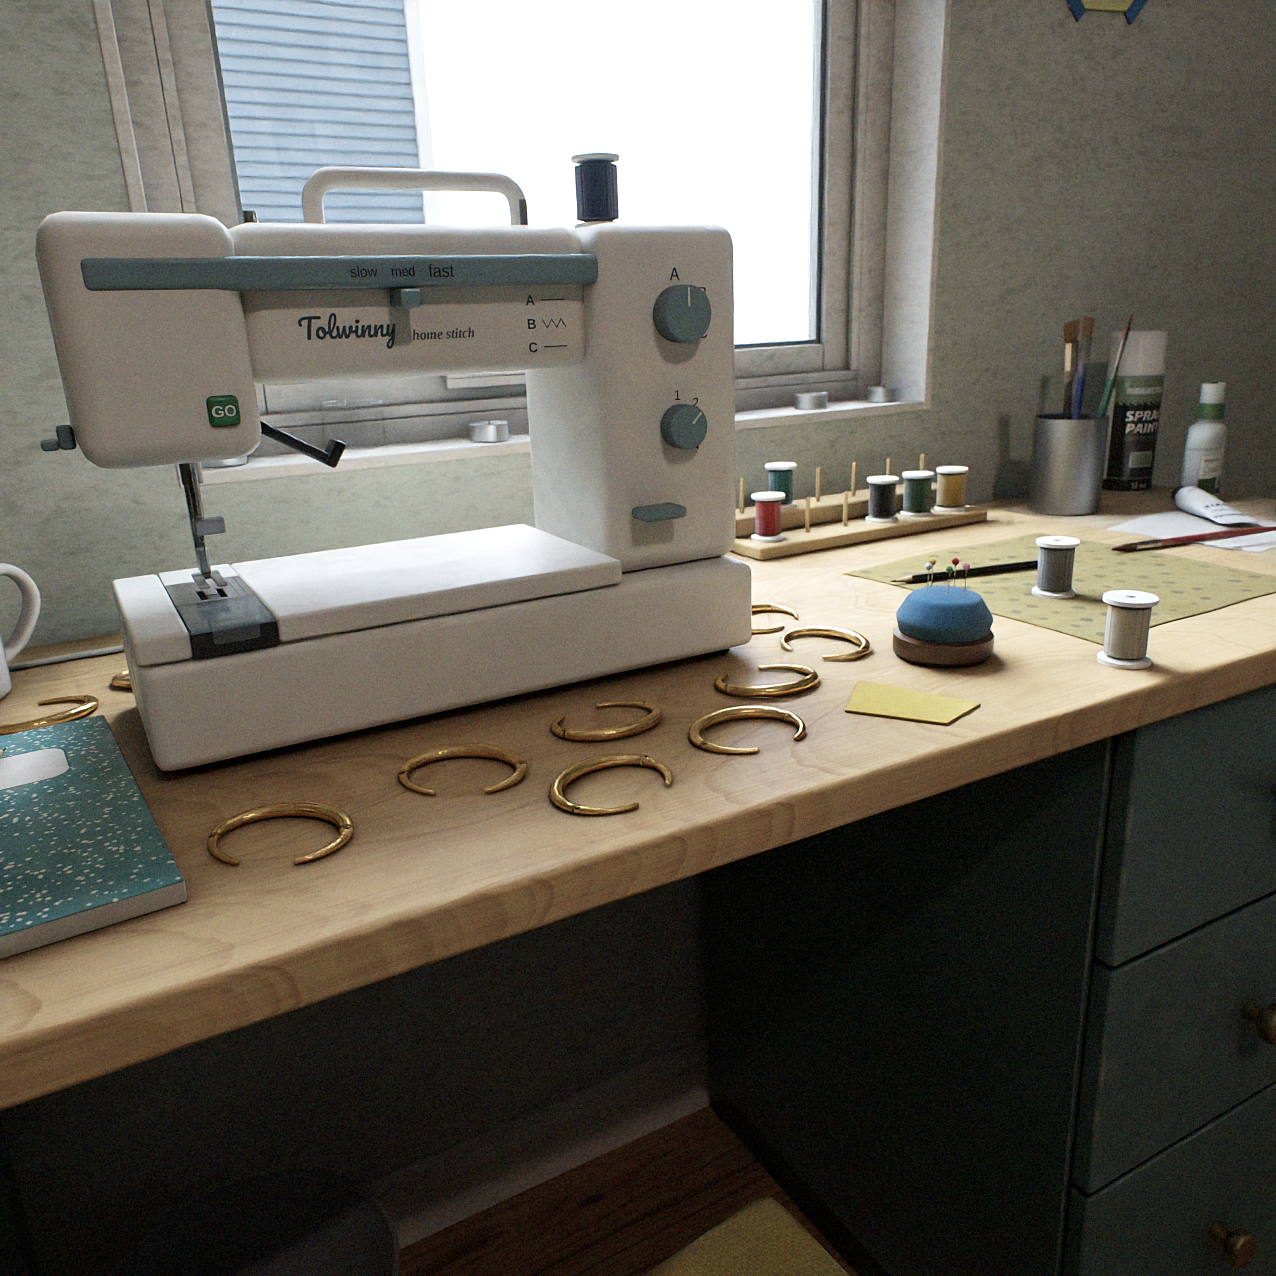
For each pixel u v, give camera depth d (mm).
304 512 929
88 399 524
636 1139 1301
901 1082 967
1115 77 1276
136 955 416
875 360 1298
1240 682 702
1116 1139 795
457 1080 1163
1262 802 779
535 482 771
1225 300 1483
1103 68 1263
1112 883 722
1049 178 1265
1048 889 768
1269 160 1453
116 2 836
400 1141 1146
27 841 489
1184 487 1206
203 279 533
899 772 561
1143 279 1390
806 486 1199
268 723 583
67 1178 974
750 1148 1273
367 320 590
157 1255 878
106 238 510
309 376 586
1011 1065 836
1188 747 713
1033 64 1209
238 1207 922
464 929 450
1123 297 1380
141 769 591
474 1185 1194
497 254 617
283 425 975
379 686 610
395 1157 1148
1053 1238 831
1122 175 1323
